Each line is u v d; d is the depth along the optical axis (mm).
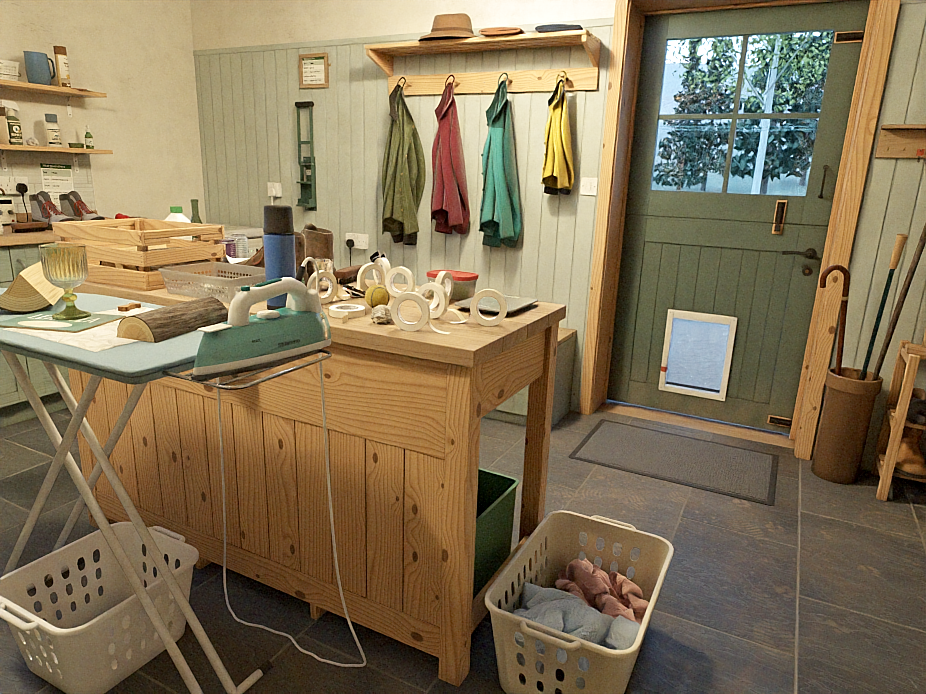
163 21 3963
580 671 1422
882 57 2509
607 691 1412
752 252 3135
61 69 3301
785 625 1845
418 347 1389
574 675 1434
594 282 3254
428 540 1525
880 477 2613
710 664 1686
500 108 3112
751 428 3340
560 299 3377
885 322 2716
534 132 3242
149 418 1934
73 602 1835
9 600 1487
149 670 1599
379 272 1903
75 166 3620
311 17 3706
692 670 1663
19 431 2975
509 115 3152
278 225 1555
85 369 1115
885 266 2671
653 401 3527
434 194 3388
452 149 3281
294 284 1215
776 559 2170
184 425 1863
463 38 3058
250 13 3902
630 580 1848
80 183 3665
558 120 3027
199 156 4348
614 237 3296
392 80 3530
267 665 1599
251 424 1726
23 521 2237
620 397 3611
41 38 3366
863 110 2575
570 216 3252
